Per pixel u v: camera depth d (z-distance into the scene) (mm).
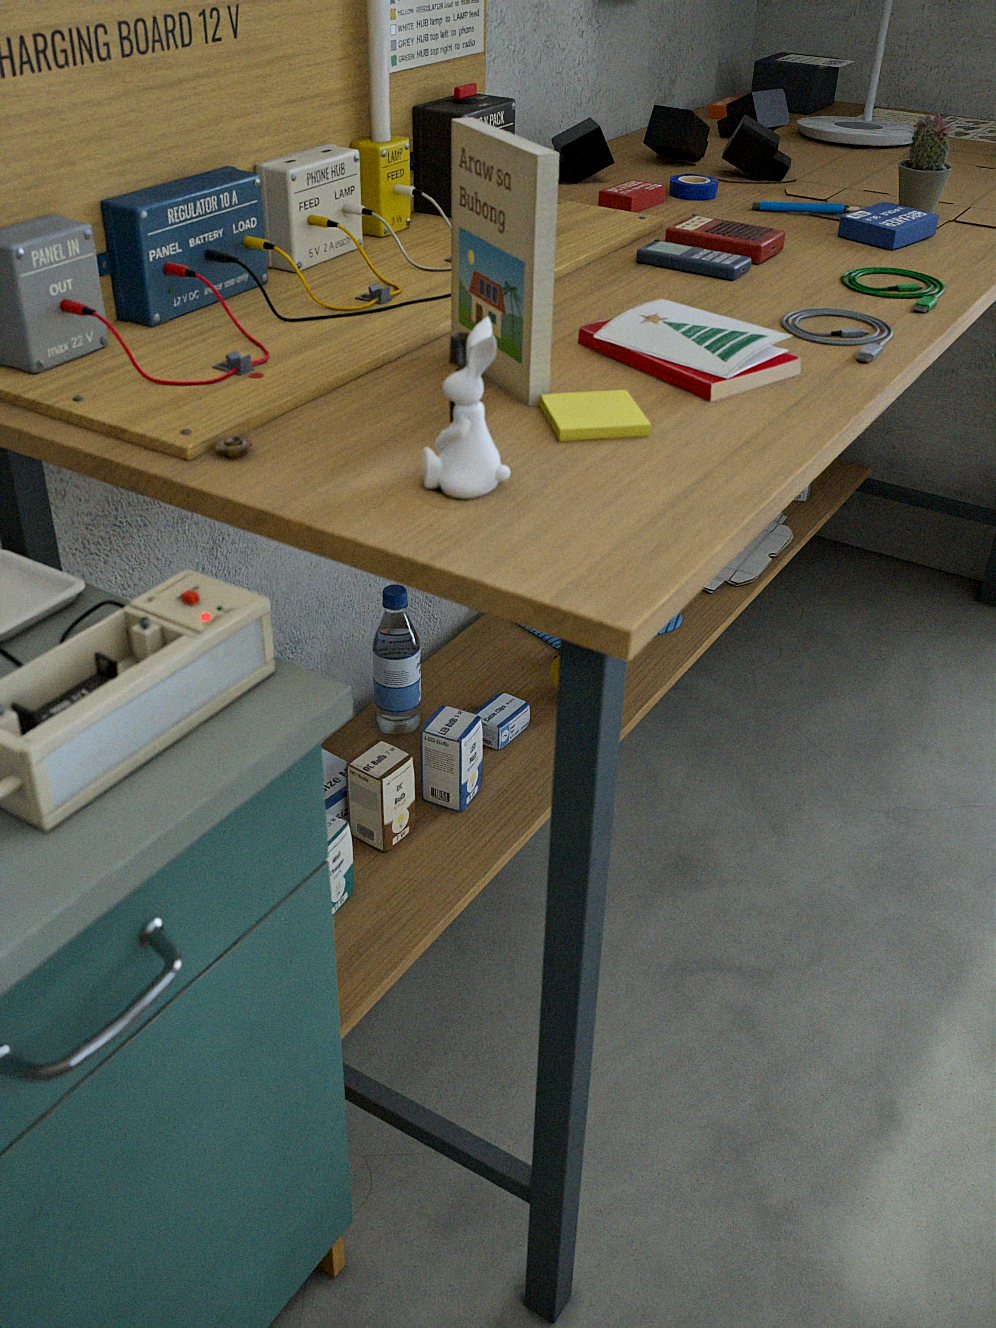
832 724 2202
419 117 1536
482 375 1182
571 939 1037
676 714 2218
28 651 971
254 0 1277
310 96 1385
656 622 854
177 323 1247
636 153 1947
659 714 2217
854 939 1784
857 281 1439
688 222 1539
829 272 1465
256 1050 1044
